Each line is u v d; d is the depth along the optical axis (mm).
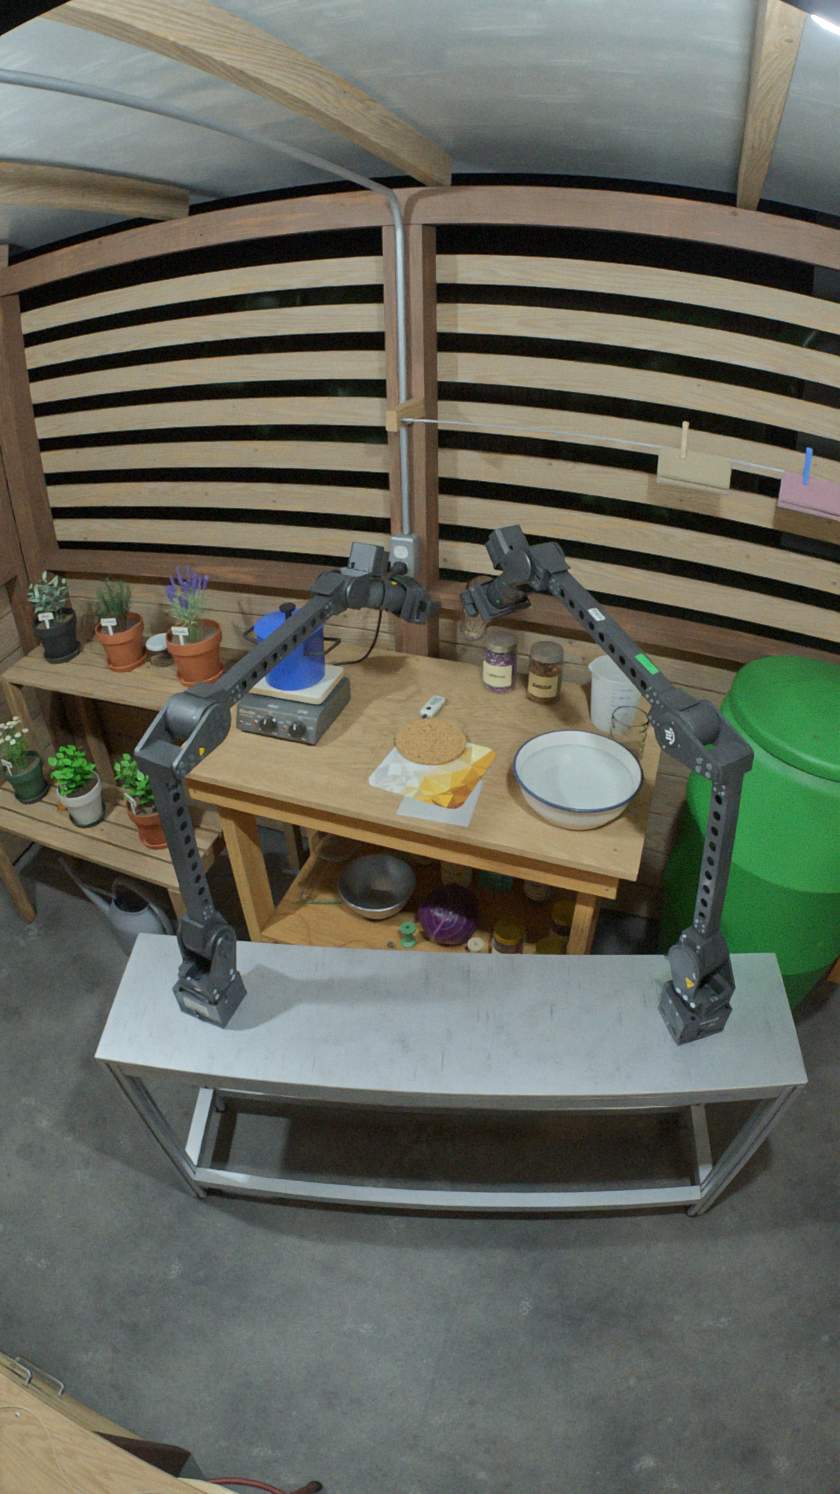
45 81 420
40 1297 1412
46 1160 1722
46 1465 548
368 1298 1497
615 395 1464
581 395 3569
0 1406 598
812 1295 1397
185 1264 1539
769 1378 1246
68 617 2116
